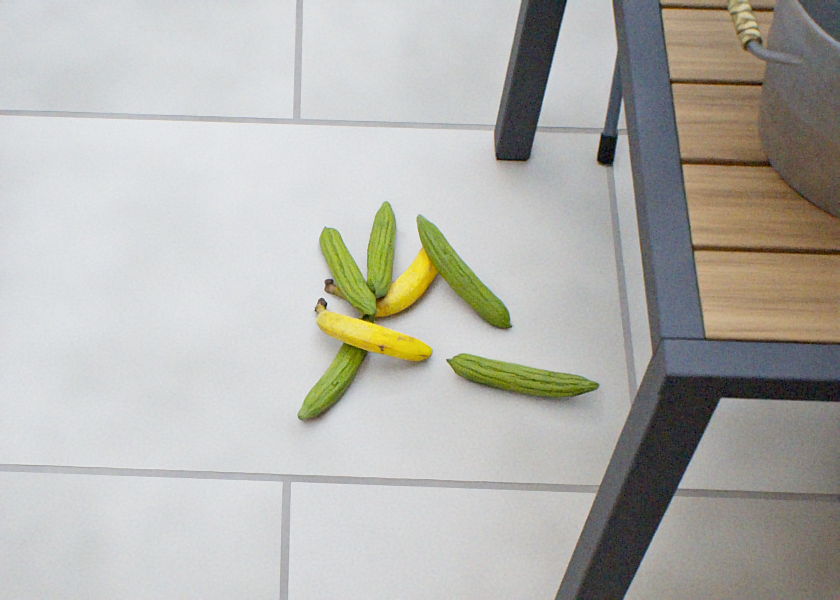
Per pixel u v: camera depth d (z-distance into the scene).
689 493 2.063
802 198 1.368
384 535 2.030
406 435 2.107
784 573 2.002
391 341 2.115
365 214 2.298
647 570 2.004
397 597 1.986
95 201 2.311
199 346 2.180
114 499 2.058
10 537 2.030
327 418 2.121
